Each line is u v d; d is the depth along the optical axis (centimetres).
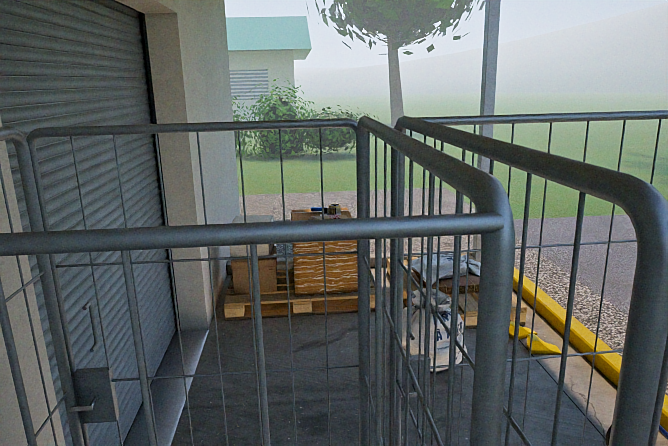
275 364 331.4
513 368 57.1
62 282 202.4
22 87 178.6
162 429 270.3
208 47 436.2
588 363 323.4
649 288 33.9
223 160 498.4
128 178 286.3
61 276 202.8
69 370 116.8
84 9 234.1
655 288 33.7
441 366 124.6
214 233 33.9
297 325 383.7
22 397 36.6
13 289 124.5
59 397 195.4
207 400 295.2
